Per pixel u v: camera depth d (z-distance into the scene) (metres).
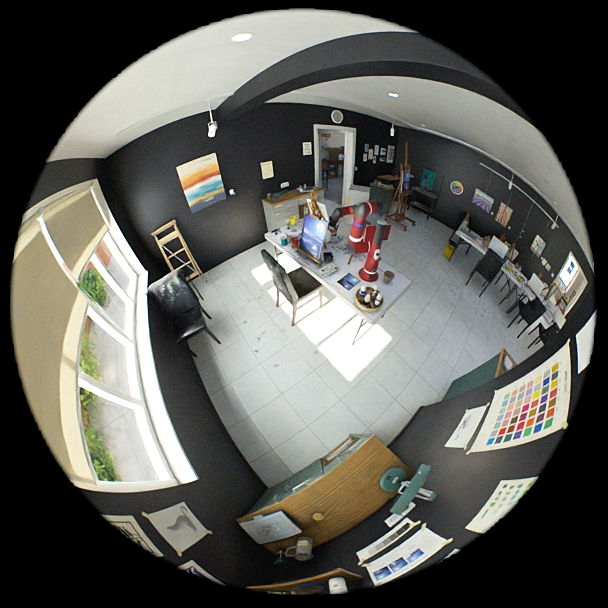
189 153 1.580
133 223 1.640
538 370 0.251
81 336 0.439
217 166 1.965
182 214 2.138
